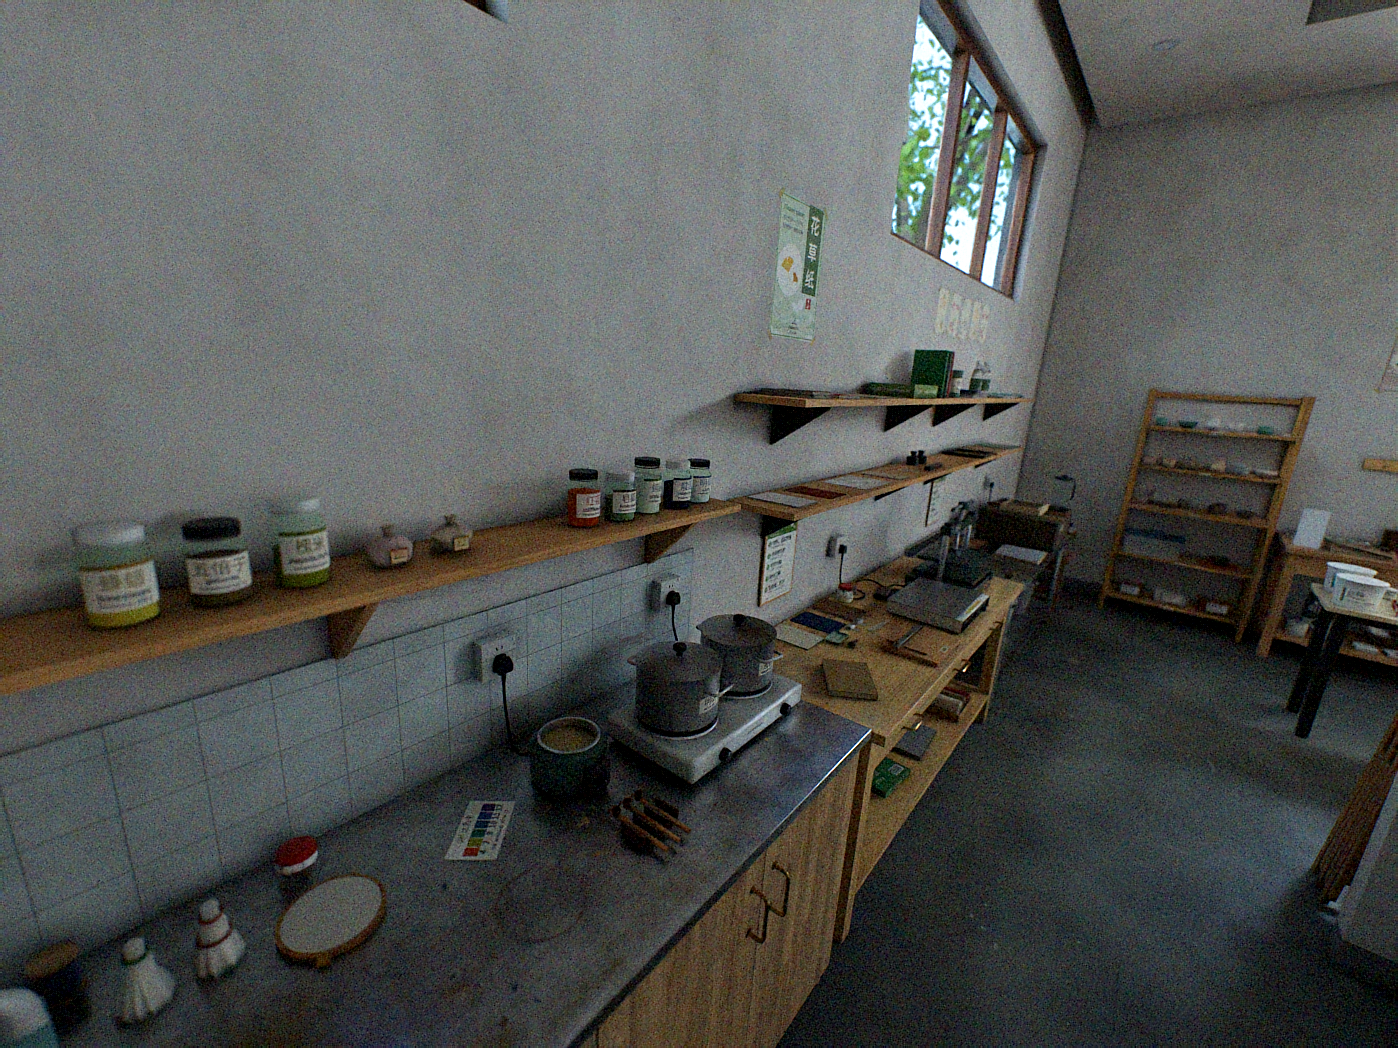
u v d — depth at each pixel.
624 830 1.137
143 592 0.742
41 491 0.749
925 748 2.622
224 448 0.883
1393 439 4.068
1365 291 4.039
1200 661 4.099
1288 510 4.447
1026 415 5.248
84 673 0.664
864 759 1.735
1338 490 4.269
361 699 1.113
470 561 1.047
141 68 0.741
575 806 1.215
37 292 0.713
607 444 1.473
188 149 0.789
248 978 0.850
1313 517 4.037
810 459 2.308
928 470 2.801
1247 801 2.693
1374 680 3.967
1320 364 4.224
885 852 2.281
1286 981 1.864
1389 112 3.852
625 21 1.268
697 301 1.622
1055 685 3.648
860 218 2.228
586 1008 0.836
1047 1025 1.694
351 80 0.913
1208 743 3.128
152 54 0.746
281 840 1.053
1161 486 4.891
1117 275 4.846
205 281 0.829
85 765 0.828
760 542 2.142
